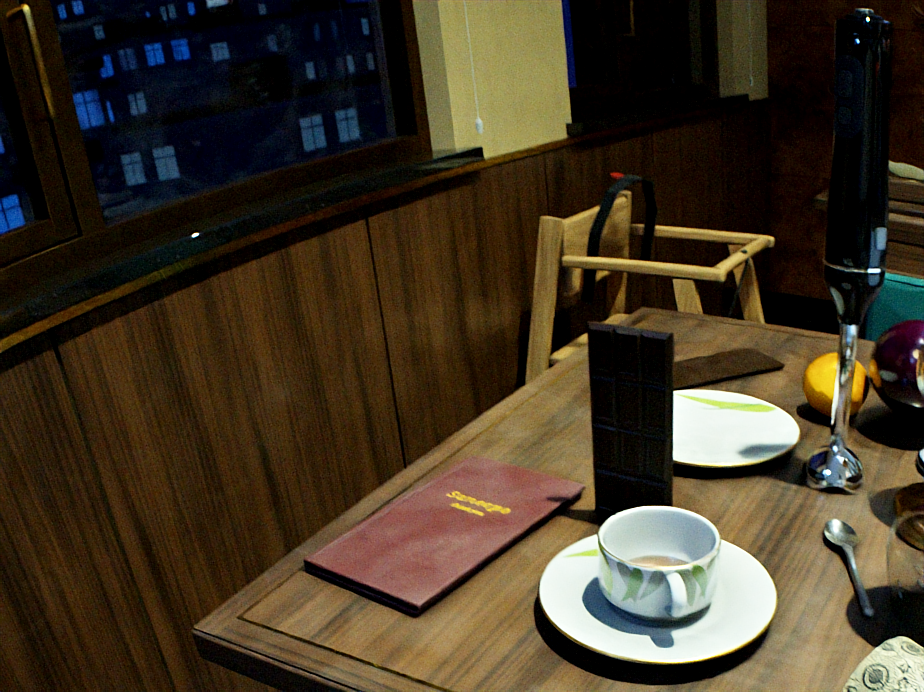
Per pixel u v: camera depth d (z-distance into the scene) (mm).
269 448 1376
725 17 2403
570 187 1867
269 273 1251
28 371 987
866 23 491
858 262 608
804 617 611
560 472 824
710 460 789
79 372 1048
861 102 531
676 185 2338
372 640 654
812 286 3234
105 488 1142
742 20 2465
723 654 564
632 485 715
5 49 855
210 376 1229
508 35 1525
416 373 1624
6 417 983
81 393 1061
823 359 828
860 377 813
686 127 2289
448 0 1355
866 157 556
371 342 1493
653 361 633
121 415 1125
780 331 1091
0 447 990
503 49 1528
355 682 618
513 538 721
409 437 1669
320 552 741
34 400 1008
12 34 851
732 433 836
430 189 1482
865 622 598
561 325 2019
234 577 1402
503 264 1745
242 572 1413
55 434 1050
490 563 714
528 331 1906
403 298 1523
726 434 835
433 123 1509
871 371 790
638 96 2138
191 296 1150
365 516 803
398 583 686
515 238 1751
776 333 1085
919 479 748
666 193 2296
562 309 2001
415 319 1570
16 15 827
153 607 1279
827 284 643
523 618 651
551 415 932
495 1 1457
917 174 2038
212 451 1280
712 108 2402
